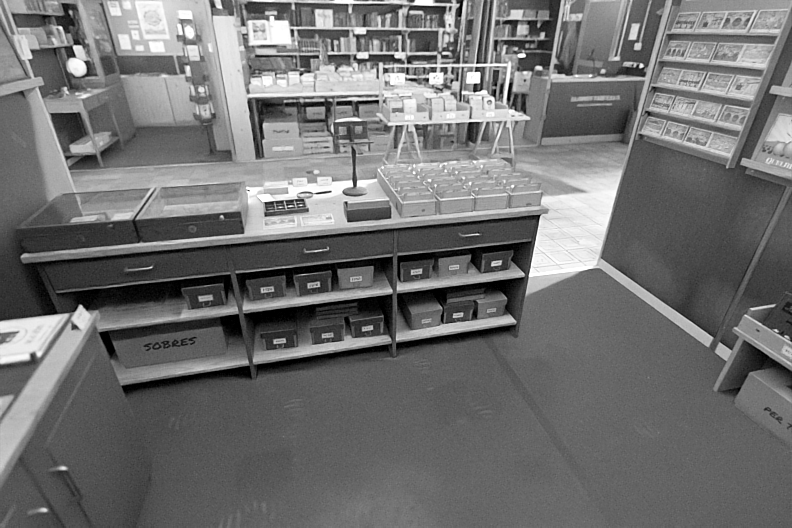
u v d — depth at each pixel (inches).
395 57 312.91
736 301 86.89
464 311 93.05
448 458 69.34
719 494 64.37
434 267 88.52
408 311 91.23
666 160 99.18
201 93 207.83
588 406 79.16
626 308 107.08
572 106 248.81
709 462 69.12
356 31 298.71
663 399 80.82
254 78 211.16
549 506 62.52
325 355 90.79
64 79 215.25
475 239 81.00
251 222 73.36
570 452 70.46
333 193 86.48
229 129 210.04
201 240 67.10
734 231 85.69
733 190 84.98
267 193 84.97
